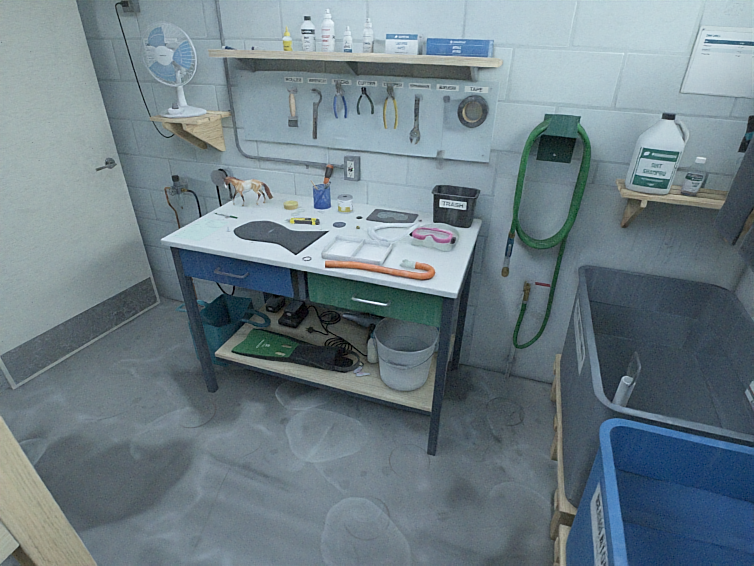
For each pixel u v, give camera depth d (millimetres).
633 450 1177
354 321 2419
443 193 1997
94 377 2339
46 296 2274
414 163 2005
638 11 1479
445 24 1689
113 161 2424
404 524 1673
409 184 2063
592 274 1942
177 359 2482
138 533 1616
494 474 1871
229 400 2218
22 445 1942
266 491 1783
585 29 1554
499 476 1862
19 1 1853
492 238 2060
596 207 1842
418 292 1549
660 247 1836
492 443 2013
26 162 2040
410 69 1812
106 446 1954
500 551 1588
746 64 1447
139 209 2707
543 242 1926
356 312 2552
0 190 1971
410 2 1689
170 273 2906
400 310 1613
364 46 1701
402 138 1948
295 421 2108
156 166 2495
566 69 1634
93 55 2263
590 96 1653
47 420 2072
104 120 2328
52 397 2203
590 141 1728
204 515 1687
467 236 1858
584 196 1836
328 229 1898
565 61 1623
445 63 1577
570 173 1812
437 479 1846
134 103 2330
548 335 2219
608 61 1579
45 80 2026
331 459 1925
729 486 1133
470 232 1895
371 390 1993
